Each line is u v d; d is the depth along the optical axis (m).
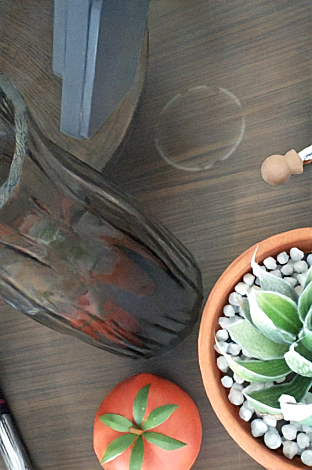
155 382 0.296
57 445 0.338
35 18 0.413
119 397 0.293
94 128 0.138
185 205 0.361
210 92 0.381
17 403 0.354
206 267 0.343
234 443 0.308
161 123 0.385
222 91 0.378
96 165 0.305
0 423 0.339
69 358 0.352
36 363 0.358
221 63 0.385
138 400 0.286
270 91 0.367
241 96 0.373
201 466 0.309
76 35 0.116
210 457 0.309
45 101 0.406
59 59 0.132
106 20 0.116
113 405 0.292
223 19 0.396
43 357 0.358
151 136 0.385
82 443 0.333
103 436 0.288
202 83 0.385
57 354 0.356
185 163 0.370
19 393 0.356
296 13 0.379
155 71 0.400
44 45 0.414
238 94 0.374
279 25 0.380
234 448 0.307
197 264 0.345
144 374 0.303
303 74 0.364
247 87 0.373
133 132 0.390
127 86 0.150
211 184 0.359
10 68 0.424
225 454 0.307
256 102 0.368
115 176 0.384
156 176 0.374
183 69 0.393
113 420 0.286
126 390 0.293
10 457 0.330
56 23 0.125
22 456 0.332
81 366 0.348
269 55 0.376
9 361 0.365
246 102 0.370
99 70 0.124
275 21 0.382
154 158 0.379
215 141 0.368
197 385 0.323
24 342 0.366
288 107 0.360
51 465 0.335
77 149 0.374
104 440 0.287
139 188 0.375
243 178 0.354
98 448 0.291
